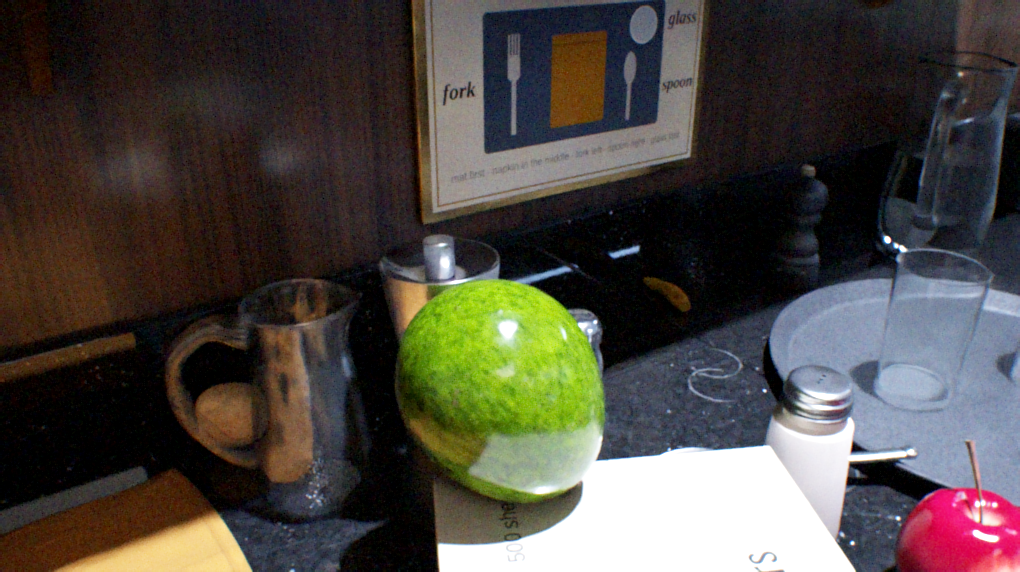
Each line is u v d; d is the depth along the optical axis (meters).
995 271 0.840
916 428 0.579
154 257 0.563
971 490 0.419
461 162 0.667
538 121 0.695
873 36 0.933
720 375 0.656
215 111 0.549
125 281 0.558
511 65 0.658
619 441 0.576
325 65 0.581
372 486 0.532
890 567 0.461
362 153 0.624
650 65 0.742
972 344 0.690
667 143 0.792
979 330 0.713
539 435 0.355
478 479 0.369
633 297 0.786
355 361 0.678
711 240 0.882
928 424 0.583
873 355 0.675
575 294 0.792
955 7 1.011
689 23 0.750
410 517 0.498
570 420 0.361
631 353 0.689
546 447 0.359
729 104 0.836
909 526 0.416
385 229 0.661
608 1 0.688
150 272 0.565
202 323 0.589
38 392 0.539
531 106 0.685
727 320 0.742
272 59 0.558
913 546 0.406
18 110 0.480
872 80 0.964
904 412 0.598
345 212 0.635
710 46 0.789
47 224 0.515
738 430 0.587
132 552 0.473
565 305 0.770
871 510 0.506
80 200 0.521
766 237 0.926
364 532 0.493
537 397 0.352
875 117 0.996
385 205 0.653
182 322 0.580
